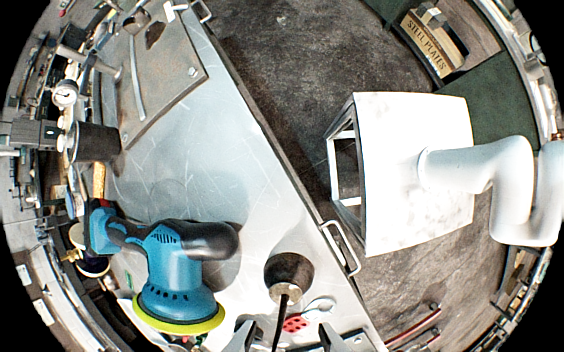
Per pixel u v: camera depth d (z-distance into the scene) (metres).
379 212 0.396
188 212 0.260
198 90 0.257
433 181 0.338
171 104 0.257
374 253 0.396
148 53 0.258
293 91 1.137
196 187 0.258
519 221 0.077
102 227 0.206
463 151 0.233
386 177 0.394
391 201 0.392
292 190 0.243
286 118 1.144
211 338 0.265
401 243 0.387
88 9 0.950
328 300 0.230
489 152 0.154
